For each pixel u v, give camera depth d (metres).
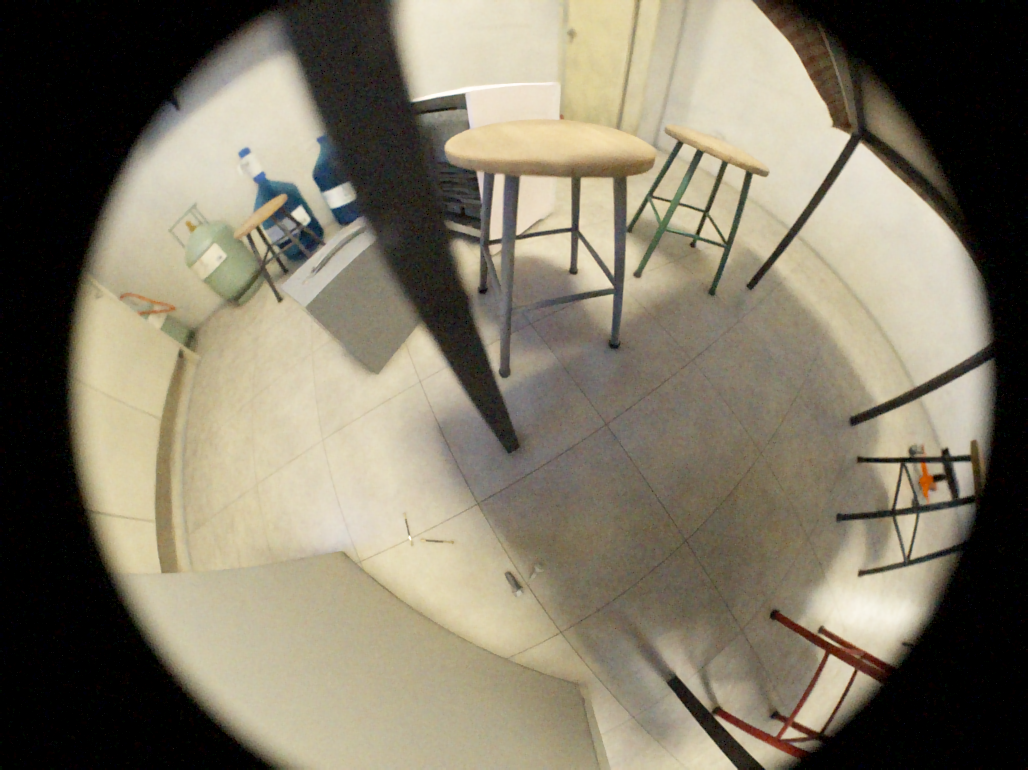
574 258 0.668
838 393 0.551
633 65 0.943
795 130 0.604
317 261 0.375
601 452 0.514
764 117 0.711
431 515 0.459
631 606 0.371
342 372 0.605
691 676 0.271
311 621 0.187
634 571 0.404
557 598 0.387
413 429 0.538
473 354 0.160
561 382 0.584
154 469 0.274
